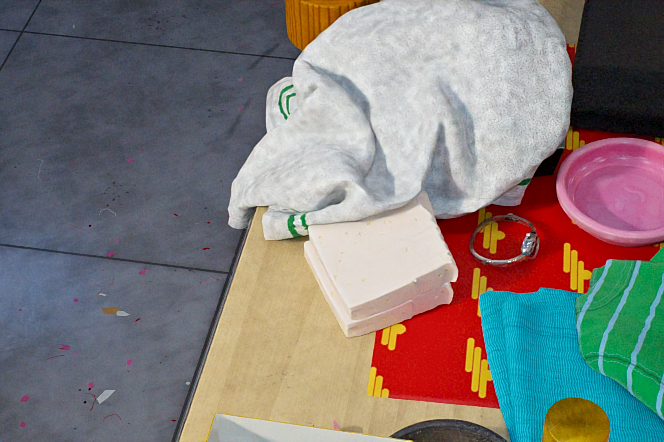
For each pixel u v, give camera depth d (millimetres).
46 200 2431
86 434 2058
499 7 1111
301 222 1101
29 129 2574
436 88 1104
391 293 1043
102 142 2541
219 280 2279
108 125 2576
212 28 2789
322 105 1113
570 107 1103
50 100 2634
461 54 1107
